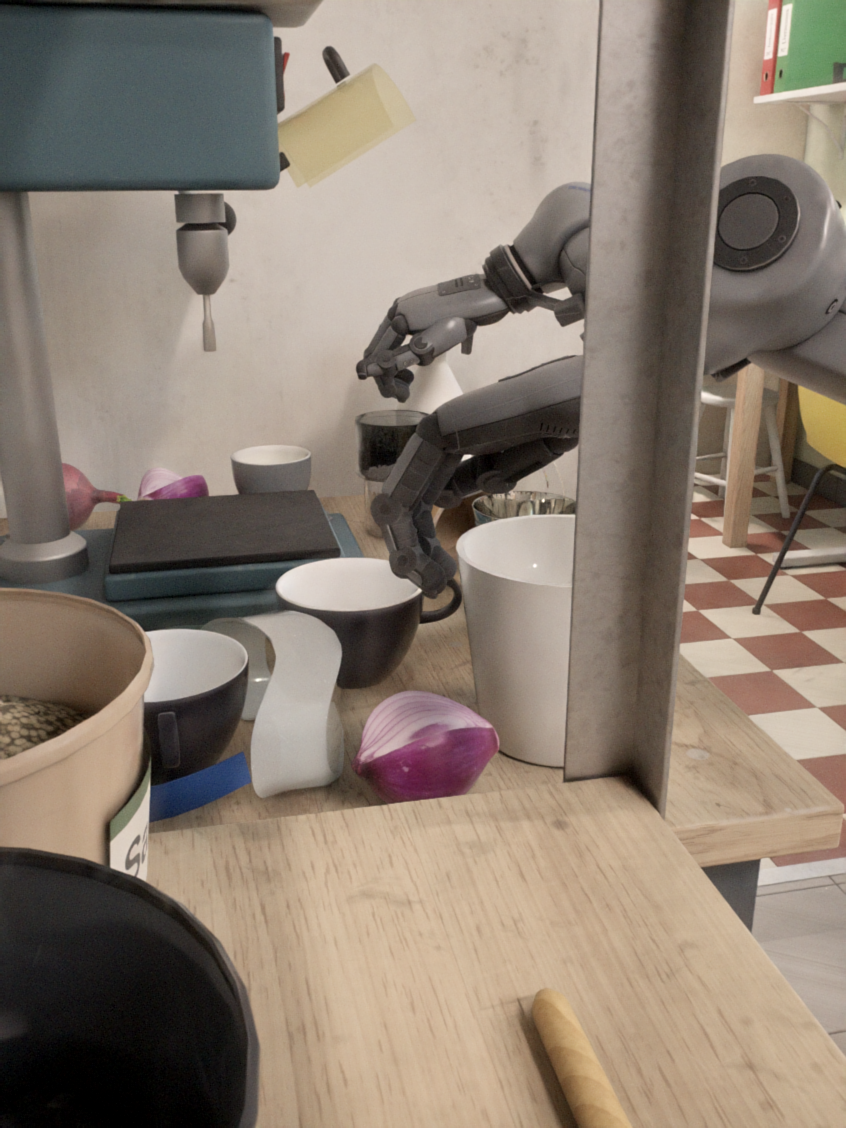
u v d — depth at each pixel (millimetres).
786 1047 326
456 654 792
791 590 3120
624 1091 310
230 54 742
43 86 724
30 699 358
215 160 763
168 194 1124
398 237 1190
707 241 372
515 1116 302
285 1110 305
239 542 857
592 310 404
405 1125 300
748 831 588
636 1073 317
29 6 711
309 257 1177
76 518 1055
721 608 2989
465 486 587
